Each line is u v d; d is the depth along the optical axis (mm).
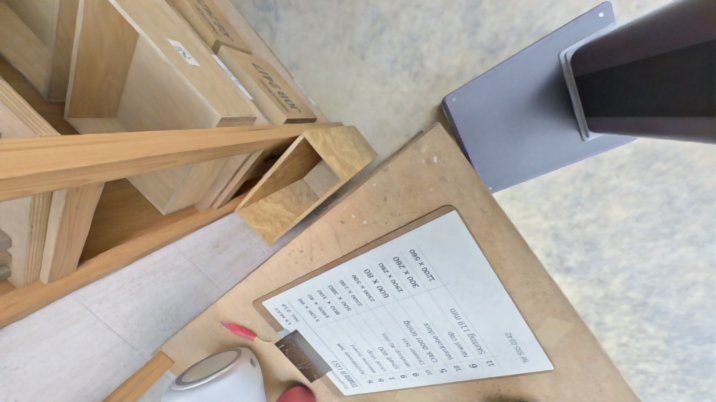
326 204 1284
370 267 238
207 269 730
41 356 430
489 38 814
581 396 236
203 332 407
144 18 477
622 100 491
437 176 187
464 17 810
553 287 197
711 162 785
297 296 289
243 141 469
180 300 634
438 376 276
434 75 903
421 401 313
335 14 912
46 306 464
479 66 853
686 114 384
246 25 871
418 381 291
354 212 222
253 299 325
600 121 581
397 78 942
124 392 426
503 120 699
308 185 1247
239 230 895
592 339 207
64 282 458
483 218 190
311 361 326
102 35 526
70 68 542
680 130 404
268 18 985
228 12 870
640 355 1133
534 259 192
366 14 884
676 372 1117
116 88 641
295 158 760
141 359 521
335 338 302
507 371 244
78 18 481
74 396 432
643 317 1055
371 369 307
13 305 402
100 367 473
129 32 558
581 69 566
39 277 432
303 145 696
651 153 818
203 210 762
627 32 426
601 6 554
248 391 317
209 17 781
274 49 1029
